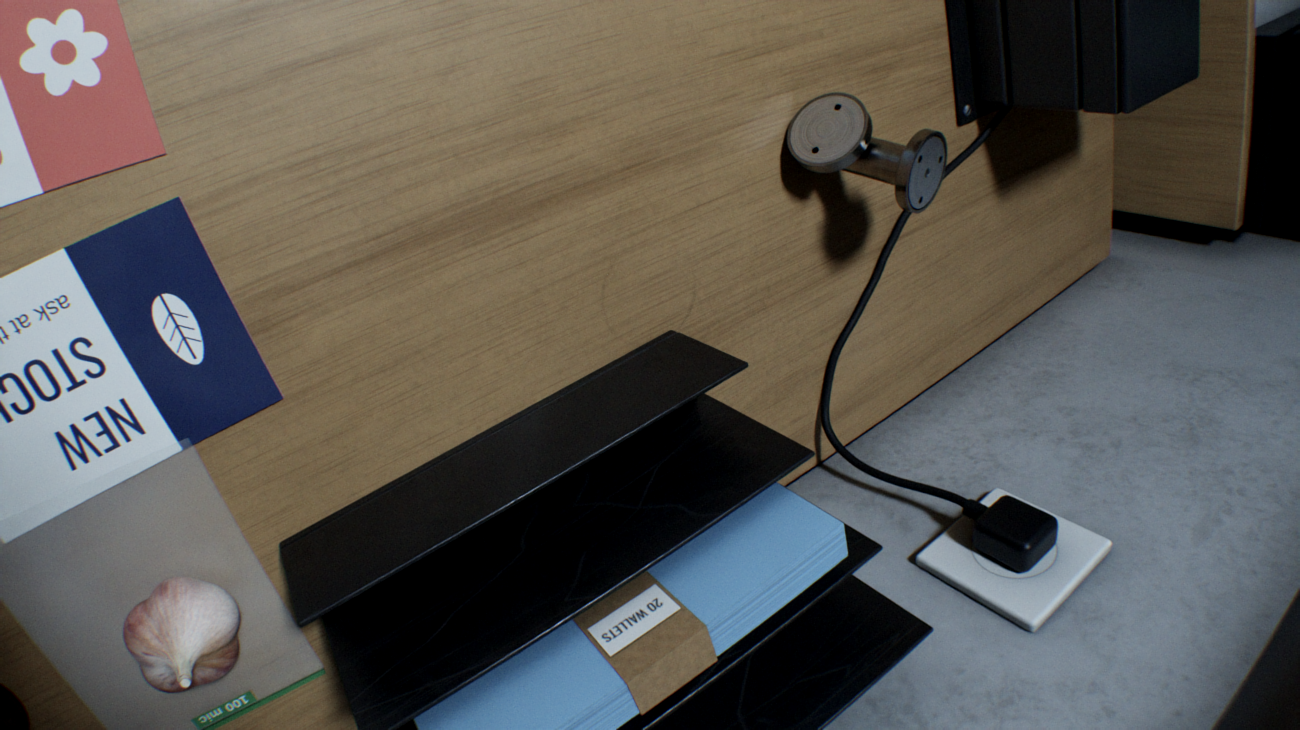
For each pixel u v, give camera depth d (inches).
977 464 19.18
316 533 13.05
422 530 12.35
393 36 11.82
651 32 14.38
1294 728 10.91
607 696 10.70
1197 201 26.84
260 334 12.02
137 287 10.68
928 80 19.11
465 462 13.94
